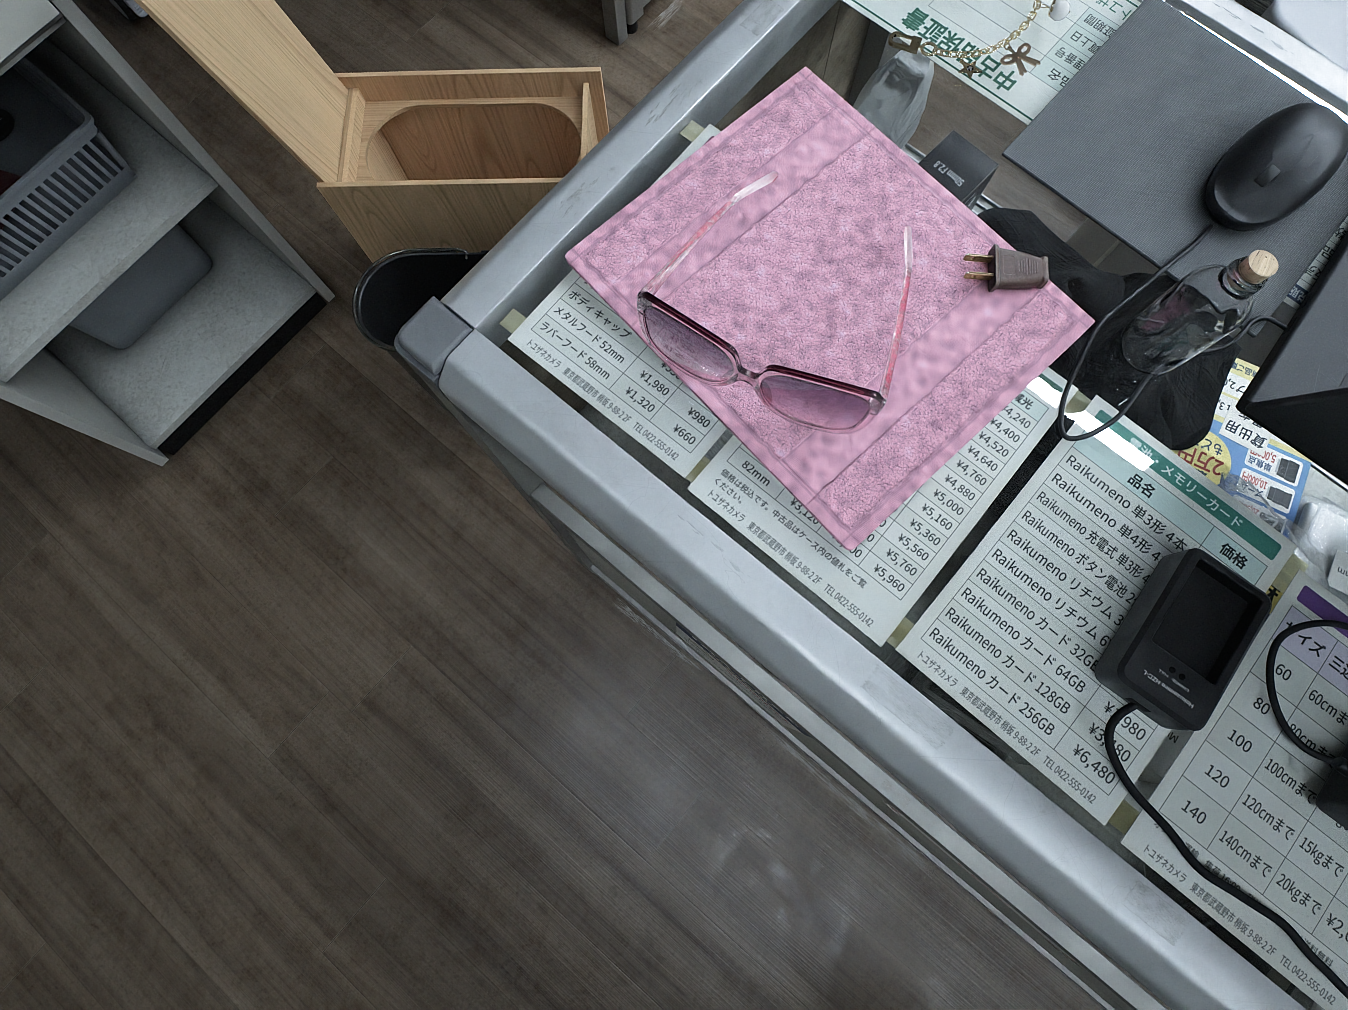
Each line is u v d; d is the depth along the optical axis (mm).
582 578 1367
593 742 1301
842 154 503
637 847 1261
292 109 1026
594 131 1228
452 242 1230
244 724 1316
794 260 485
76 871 1262
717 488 464
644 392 479
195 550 1389
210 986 1219
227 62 910
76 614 1364
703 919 1234
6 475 1428
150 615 1362
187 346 1399
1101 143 504
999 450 467
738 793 1279
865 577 450
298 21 1665
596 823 1271
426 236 1213
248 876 1258
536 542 1384
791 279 482
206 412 1429
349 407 1449
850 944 1222
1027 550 453
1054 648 439
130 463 1430
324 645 1346
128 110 1141
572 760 1295
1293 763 422
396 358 1193
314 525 1397
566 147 1290
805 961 1218
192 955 1230
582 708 1315
